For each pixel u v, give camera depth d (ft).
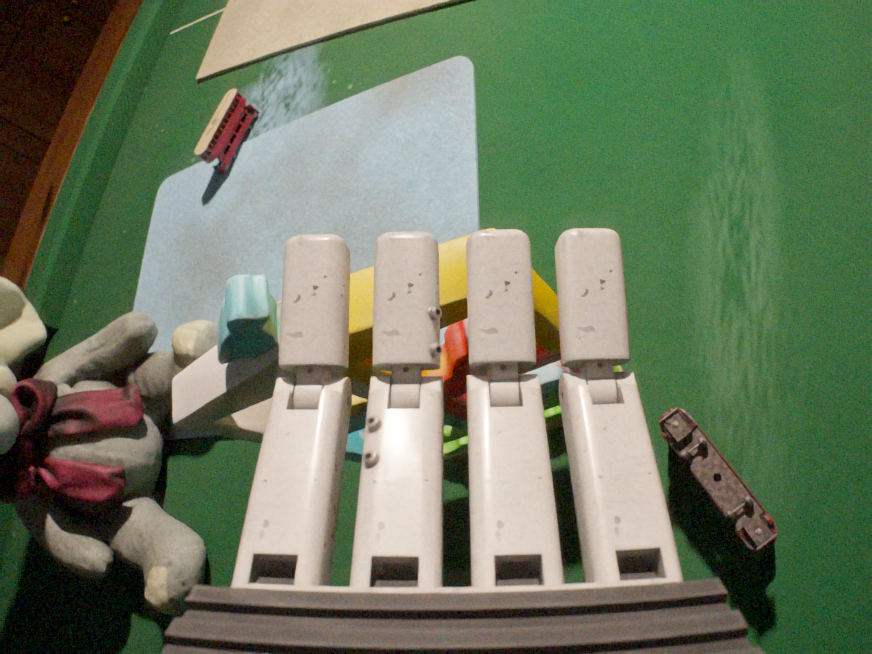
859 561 0.794
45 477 1.317
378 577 0.319
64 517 1.400
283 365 0.406
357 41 1.767
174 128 2.149
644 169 1.181
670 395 1.026
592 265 0.409
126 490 1.433
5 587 1.852
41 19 5.291
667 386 1.033
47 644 1.645
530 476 0.344
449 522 1.151
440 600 0.245
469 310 0.413
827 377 0.904
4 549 1.918
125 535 1.374
